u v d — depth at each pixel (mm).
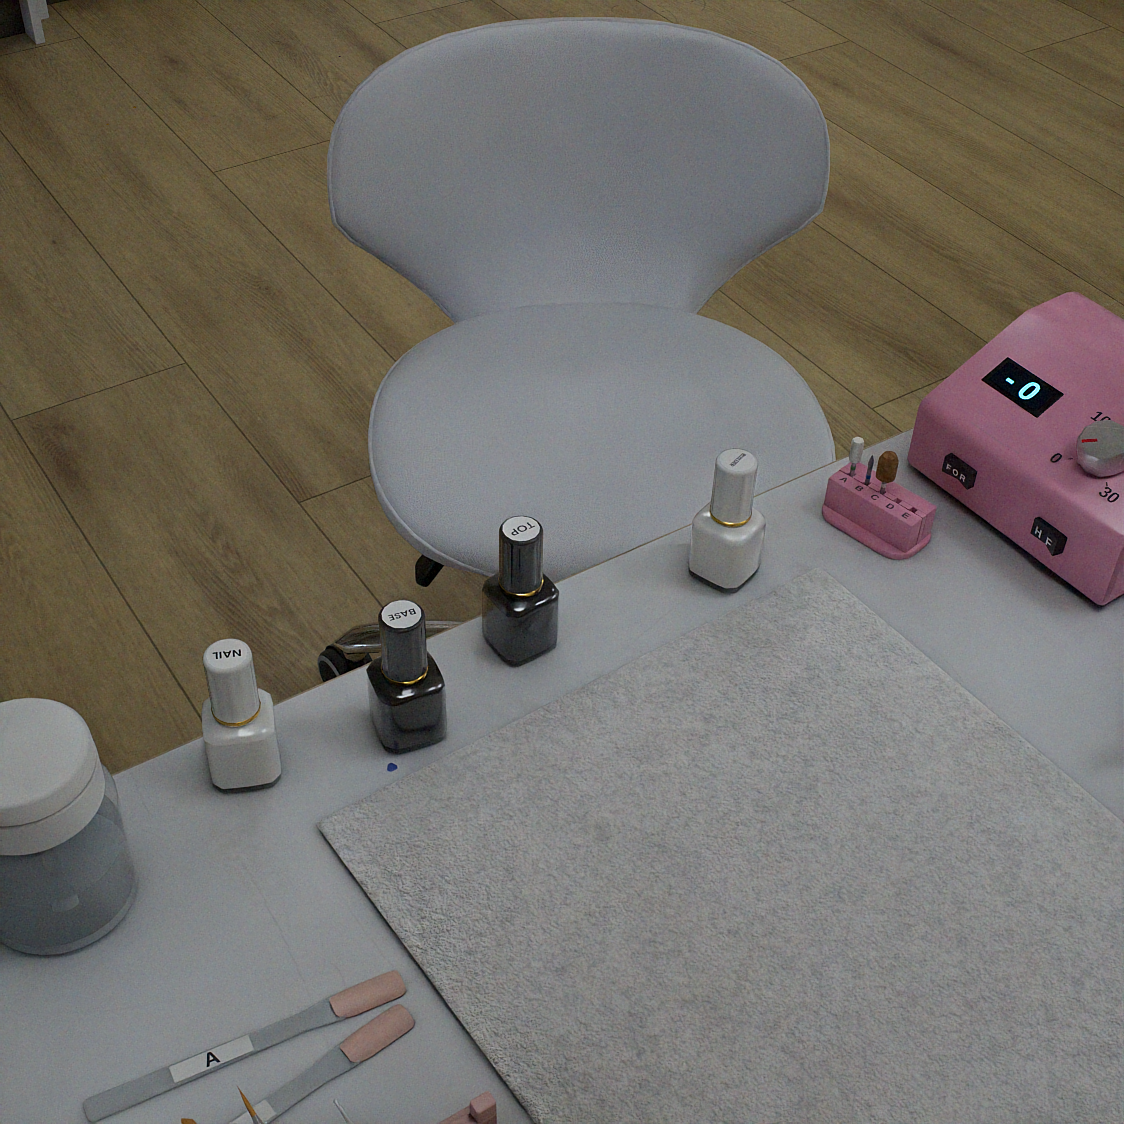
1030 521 769
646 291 1532
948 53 2956
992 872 636
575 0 3090
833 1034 581
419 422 1353
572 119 1448
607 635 737
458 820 649
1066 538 751
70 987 593
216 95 2760
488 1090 566
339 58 2878
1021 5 3129
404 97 1393
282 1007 589
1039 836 650
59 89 2765
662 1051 574
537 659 725
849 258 2412
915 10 3097
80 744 567
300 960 604
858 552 784
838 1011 588
